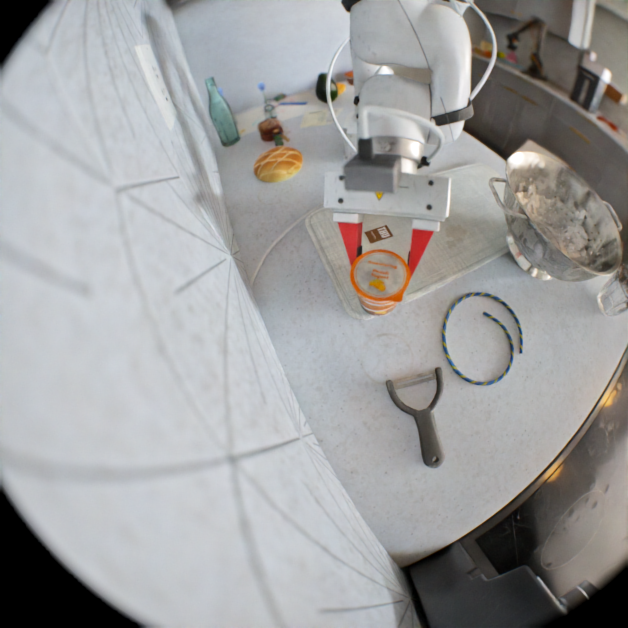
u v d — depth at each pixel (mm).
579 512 132
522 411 249
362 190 194
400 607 68
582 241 314
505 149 1861
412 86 209
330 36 644
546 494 175
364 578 87
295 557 64
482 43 1632
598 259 270
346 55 736
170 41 278
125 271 78
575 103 988
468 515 188
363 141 183
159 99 167
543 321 308
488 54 1412
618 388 222
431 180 238
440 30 142
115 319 62
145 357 70
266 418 160
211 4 367
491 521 177
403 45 164
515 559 123
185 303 127
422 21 139
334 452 252
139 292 84
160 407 64
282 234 413
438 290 349
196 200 240
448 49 156
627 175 844
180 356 97
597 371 250
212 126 718
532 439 226
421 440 243
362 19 152
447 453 239
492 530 167
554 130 1287
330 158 526
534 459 210
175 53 321
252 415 140
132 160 105
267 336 318
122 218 86
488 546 153
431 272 361
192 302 138
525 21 942
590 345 274
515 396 262
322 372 303
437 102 206
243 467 91
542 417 238
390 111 166
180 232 161
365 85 222
